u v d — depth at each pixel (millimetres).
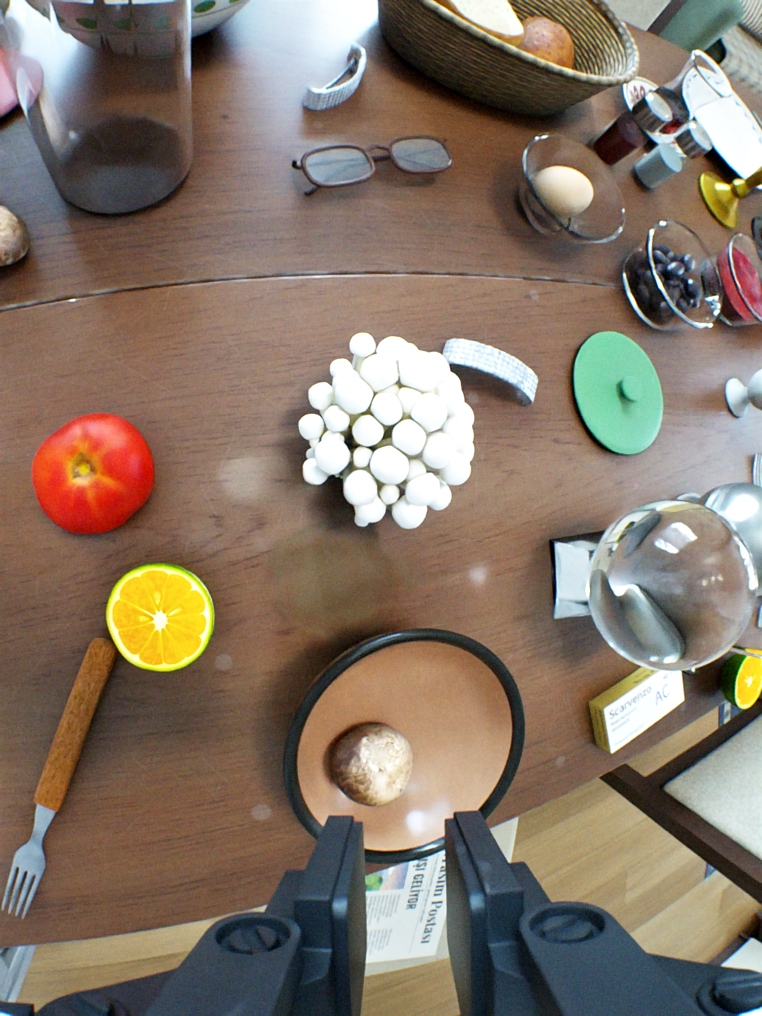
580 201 325
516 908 52
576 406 364
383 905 590
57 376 252
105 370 262
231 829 276
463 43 278
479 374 338
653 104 308
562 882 1273
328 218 306
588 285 375
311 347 301
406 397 238
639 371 379
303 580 296
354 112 313
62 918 236
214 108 281
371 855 241
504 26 299
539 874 1244
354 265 311
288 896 66
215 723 277
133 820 258
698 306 381
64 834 243
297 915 52
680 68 460
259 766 284
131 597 238
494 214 347
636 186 405
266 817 284
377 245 316
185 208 276
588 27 337
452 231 335
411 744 289
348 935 53
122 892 251
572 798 1279
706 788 563
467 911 56
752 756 592
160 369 272
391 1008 1088
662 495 393
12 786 235
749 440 442
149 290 270
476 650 262
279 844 286
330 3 309
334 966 51
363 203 314
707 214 443
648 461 389
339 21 311
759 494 322
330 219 306
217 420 282
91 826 249
